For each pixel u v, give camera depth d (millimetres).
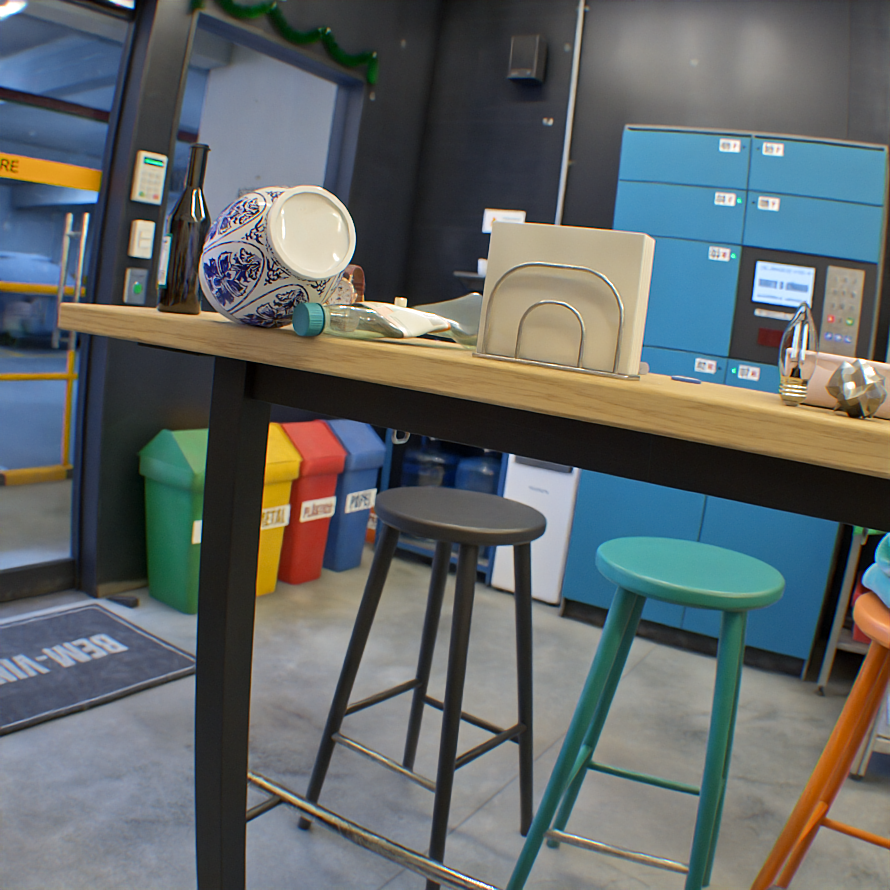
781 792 1936
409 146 3833
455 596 1449
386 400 959
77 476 2689
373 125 3572
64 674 2091
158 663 2287
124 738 1850
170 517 2704
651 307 2944
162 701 2081
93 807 1536
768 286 2722
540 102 3602
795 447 581
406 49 3660
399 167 3798
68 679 2068
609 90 3430
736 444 605
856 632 2598
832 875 1543
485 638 2899
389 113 3652
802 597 2702
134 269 2605
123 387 2686
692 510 2902
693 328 2869
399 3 3541
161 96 2563
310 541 3214
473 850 1625
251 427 1081
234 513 1079
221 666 1107
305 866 1491
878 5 2781
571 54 3507
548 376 682
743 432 601
